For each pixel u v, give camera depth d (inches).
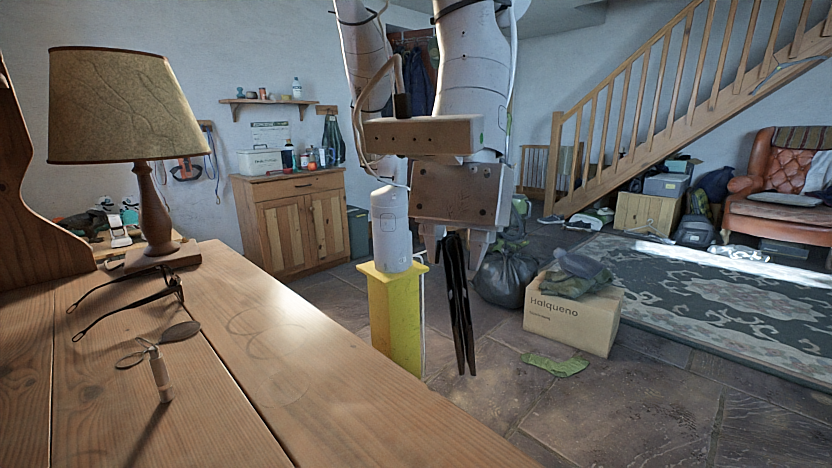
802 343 71.01
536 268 85.72
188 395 15.96
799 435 51.26
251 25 96.67
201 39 89.21
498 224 12.17
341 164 125.95
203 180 95.74
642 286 96.16
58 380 17.08
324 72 114.50
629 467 47.14
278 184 94.18
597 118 171.52
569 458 48.56
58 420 14.74
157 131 25.68
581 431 52.66
